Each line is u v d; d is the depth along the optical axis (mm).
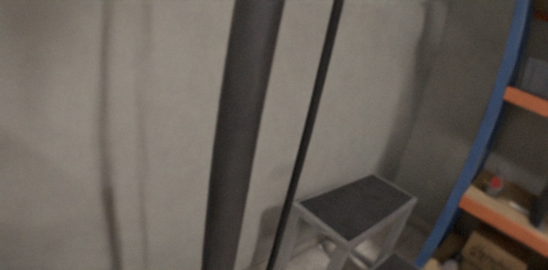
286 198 221
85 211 500
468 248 1081
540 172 973
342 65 847
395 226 917
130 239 596
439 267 1022
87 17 384
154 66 493
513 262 900
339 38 791
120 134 498
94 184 496
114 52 436
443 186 1362
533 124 994
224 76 141
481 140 799
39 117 388
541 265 936
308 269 1091
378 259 974
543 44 916
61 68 387
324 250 1217
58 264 490
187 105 570
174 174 613
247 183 163
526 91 723
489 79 1141
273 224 944
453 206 882
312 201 754
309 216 693
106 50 426
